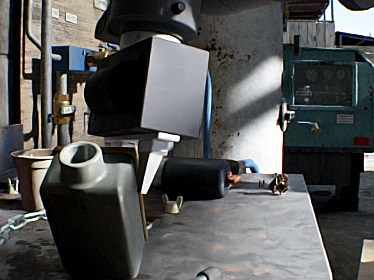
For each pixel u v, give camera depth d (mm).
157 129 420
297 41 2418
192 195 844
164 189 862
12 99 1217
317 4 12322
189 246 581
